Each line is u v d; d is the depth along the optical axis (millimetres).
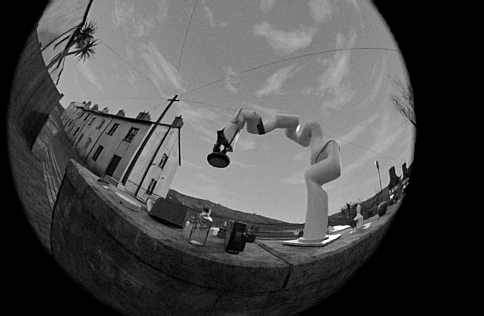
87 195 210
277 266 106
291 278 75
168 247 154
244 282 96
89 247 114
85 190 224
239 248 182
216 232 389
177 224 283
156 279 108
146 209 388
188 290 95
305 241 215
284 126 634
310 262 85
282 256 154
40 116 891
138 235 165
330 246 111
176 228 301
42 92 843
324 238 174
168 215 304
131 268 116
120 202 270
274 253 191
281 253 171
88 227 161
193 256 143
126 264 120
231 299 71
